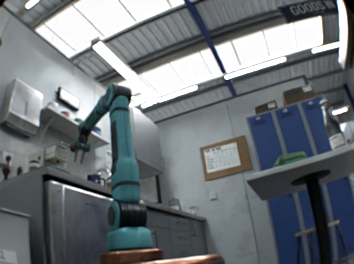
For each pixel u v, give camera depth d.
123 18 6.986
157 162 3.207
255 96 3.567
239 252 2.998
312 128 2.653
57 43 7.349
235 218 3.156
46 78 2.237
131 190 1.112
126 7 6.610
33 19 6.287
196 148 3.663
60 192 1.257
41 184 1.205
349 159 1.126
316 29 7.905
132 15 6.881
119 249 0.991
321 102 1.196
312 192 1.251
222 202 3.285
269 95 3.491
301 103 2.785
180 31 8.049
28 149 1.850
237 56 8.945
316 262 2.194
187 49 8.533
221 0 7.033
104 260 0.960
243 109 3.576
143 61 8.818
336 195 2.337
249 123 2.958
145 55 8.744
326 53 8.984
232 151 3.432
